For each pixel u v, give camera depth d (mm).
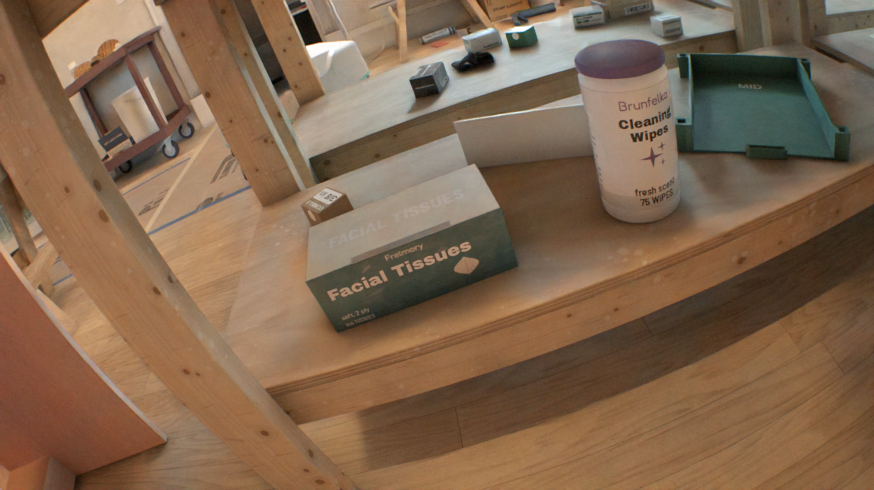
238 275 1382
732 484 511
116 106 2650
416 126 1079
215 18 750
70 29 2575
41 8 285
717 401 621
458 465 709
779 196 506
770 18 809
